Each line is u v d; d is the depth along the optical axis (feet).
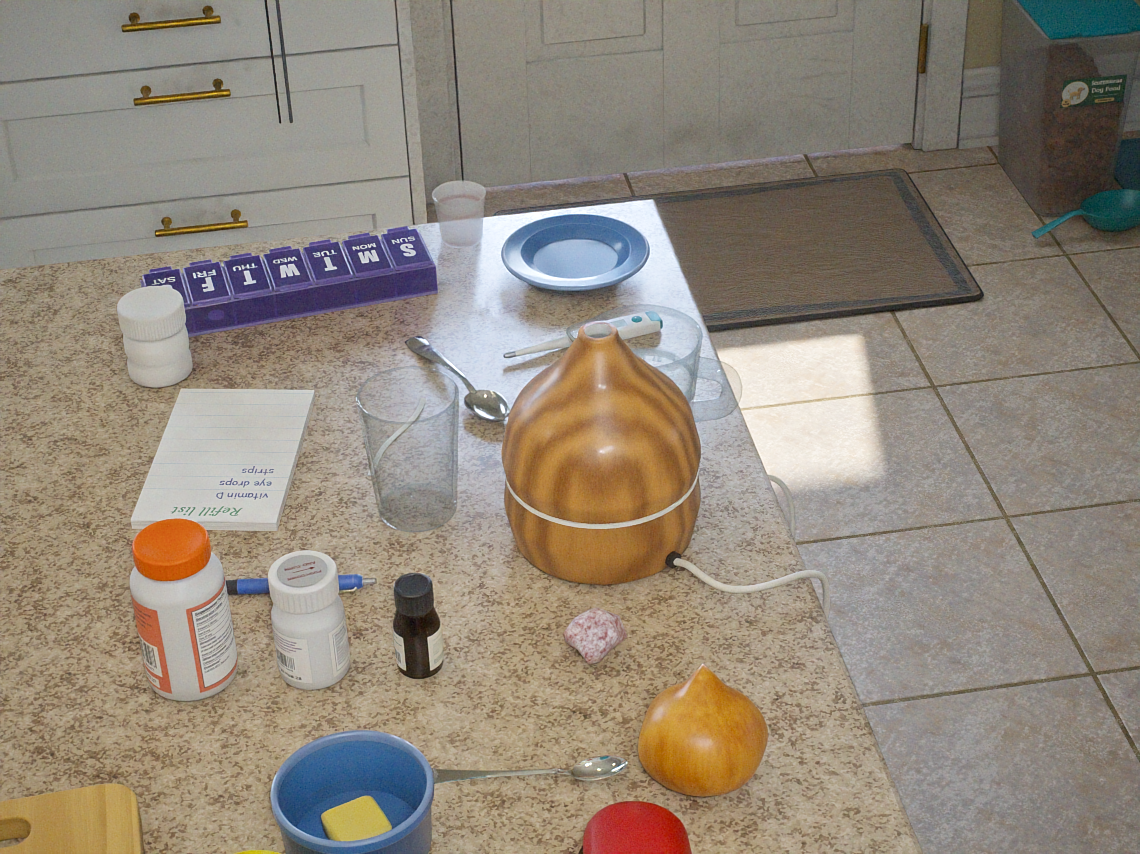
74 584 4.554
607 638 4.247
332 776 3.950
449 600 4.470
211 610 4.132
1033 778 8.174
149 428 5.033
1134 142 12.433
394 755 3.916
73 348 5.338
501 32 11.637
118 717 4.202
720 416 5.000
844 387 10.434
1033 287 11.154
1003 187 12.060
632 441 4.316
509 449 4.441
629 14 11.711
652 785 3.999
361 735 3.922
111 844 3.835
